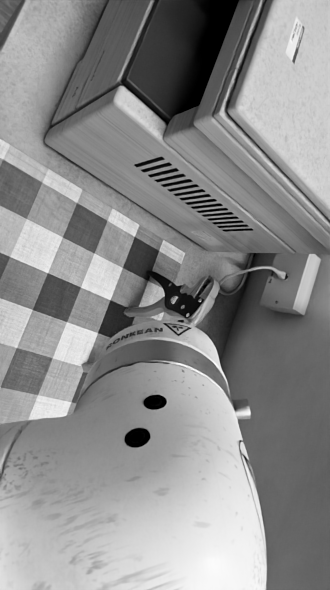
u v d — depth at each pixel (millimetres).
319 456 608
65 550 101
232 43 365
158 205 611
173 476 108
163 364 163
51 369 584
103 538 99
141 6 425
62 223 573
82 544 100
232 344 816
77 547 100
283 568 587
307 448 626
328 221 465
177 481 107
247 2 373
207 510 102
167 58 409
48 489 111
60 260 577
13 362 548
